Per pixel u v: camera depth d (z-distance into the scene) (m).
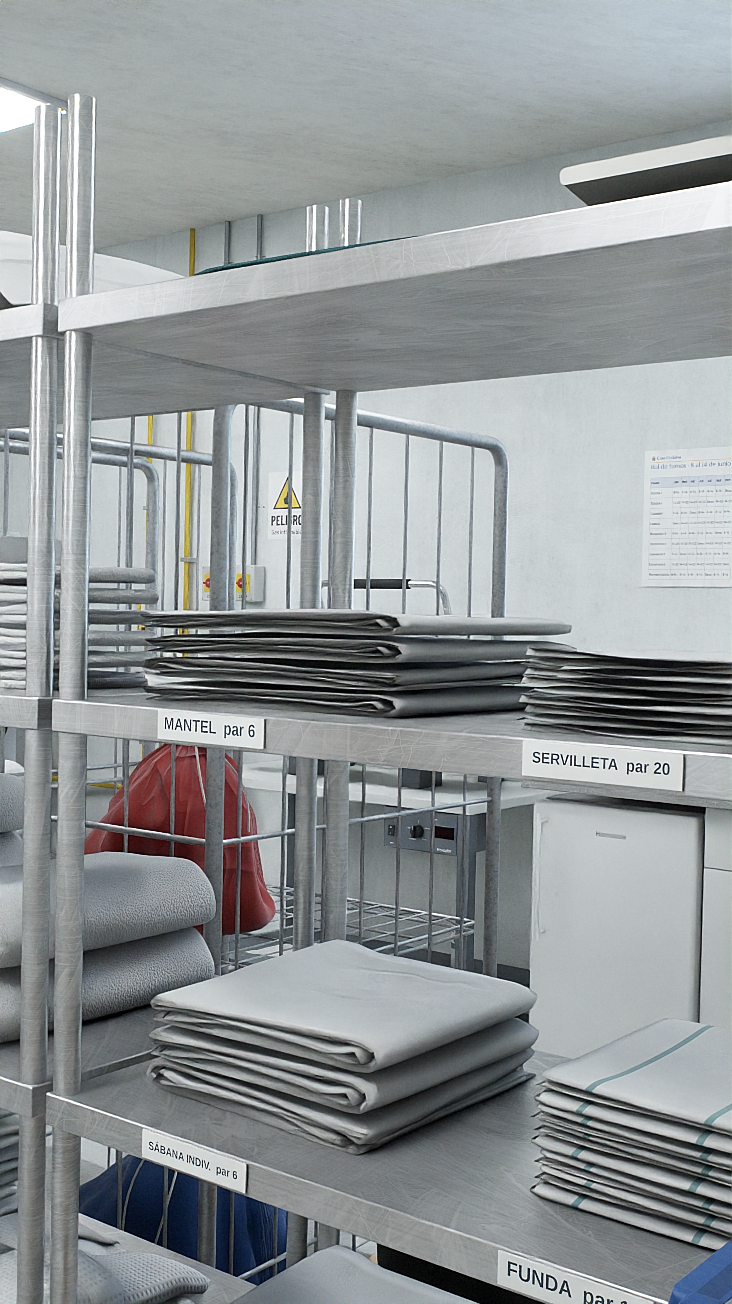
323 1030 1.221
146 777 2.241
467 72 3.791
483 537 4.632
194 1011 1.306
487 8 3.389
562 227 0.977
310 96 3.993
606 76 3.798
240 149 4.465
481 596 4.639
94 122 1.291
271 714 1.169
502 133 4.265
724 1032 1.231
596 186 0.992
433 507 4.752
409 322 1.217
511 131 4.246
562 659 1.056
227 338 1.307
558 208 4.452
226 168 4.661
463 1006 1.314
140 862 1.669
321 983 1.405
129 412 1.817
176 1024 1.313
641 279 1.045
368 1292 1.486
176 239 5.471
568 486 4.440
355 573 4.955
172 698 1.296
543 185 4.484
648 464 4.268
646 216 0.939
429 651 1.169
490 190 4.604
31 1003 1.333
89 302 1.270
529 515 4.526
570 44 3.591
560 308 1.149
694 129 4.173
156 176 4.763
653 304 1.127
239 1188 1.165
